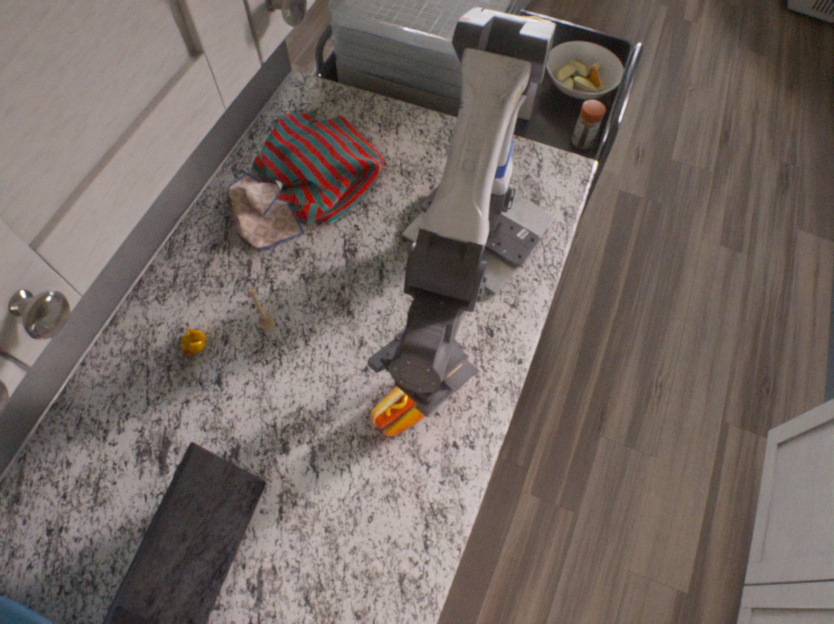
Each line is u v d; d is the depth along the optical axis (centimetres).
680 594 149.4
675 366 181.0
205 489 65.4
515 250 91.2
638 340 185.4
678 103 237.0
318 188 97.2
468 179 54.6
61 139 31.9
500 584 151.6
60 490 75.6
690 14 266.7
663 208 210.6
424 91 114.8
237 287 90.6
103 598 69.2
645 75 245.1
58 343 79.5
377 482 76.4
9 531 72.8
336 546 72.5
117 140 36.1
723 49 254.6
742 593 148.9
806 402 174.6
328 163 98.2
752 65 249.6
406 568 71.3
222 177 101.2
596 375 179.8
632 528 157.9
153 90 37.6
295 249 93.9
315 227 95.9
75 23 29.8
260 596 69.7
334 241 94.6
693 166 220.4
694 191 214.5
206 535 66.1
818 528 120.7
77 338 82.9
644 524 158.4
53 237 33.0
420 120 107.4
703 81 243.8
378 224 96.1
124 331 87.0
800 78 246.2
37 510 74.2
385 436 79.3
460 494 75.6
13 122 28.5
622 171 219.0
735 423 171.8
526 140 105.0
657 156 222.7
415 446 78.7
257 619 68.4
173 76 38.9
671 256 200.6
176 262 92.9
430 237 57.4
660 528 157.7
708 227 206.6
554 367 181.2
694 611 147.2
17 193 30.3
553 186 99.9
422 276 57.4
